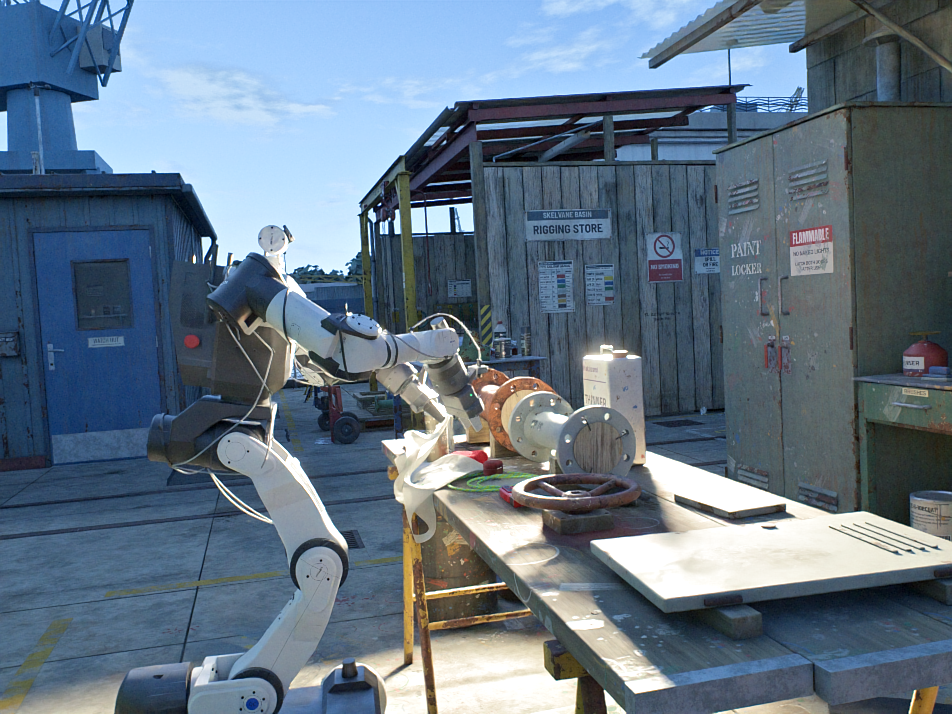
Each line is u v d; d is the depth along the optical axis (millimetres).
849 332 3414
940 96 3614
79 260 7609
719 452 6627
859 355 3424
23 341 7526
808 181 3606
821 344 3607
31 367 7556
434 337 1972
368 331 1806
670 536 1410
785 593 1151
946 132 3480
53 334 7587
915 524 3153
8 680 2998
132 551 4626
